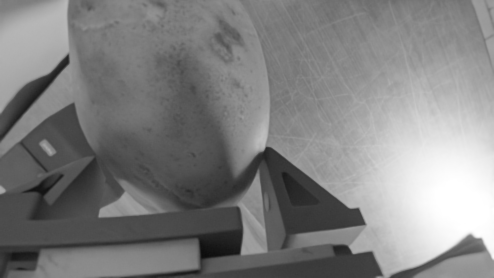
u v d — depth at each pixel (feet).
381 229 1.240
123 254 0.219
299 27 0.866
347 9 0.825
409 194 1.133
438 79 0.896
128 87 0.263
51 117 0.897
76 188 0.318
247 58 0.319
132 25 0.258
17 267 0.234
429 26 0.820
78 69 0.282
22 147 0.943
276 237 0.369
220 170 0.311
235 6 0.335
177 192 0.313
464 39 0.824
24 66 0.797
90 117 0.291
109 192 1.000
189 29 0.274
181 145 0.282
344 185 1.141
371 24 0.839
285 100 0.987
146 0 0.264
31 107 1.102
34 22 0.608
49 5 0.591
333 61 0.906
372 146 1.042
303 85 0.955
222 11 0.308
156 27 0.262
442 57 0.860
